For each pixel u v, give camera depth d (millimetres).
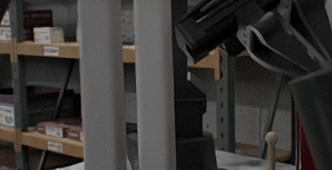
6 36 3360
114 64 366
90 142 375
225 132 2385
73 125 3169
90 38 368
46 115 3480
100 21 365
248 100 2900
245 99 2911
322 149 239
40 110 3455
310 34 600
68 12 3692
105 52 366
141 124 439
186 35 581
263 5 613
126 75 3416
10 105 3385
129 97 3415
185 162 1136
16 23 3210
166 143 434
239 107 2937
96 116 372
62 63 3768
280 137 2804
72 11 3664
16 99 3265
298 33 606
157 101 433
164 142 434
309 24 573
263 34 565
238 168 1305
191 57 600
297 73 579
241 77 2915
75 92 3713
